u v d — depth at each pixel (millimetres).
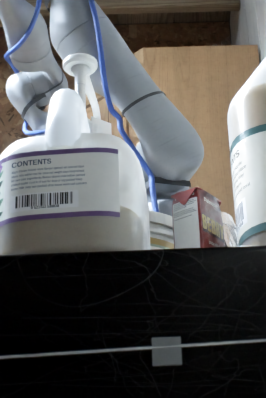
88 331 894
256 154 1028
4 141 3411
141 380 873
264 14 2745
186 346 885
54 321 898
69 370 876
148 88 1562
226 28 3657
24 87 1862
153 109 1542
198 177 2662
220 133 2730
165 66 2834
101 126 1200
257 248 936
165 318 901
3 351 884
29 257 928
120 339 891
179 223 1090
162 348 884
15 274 920
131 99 1545
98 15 1601
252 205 1007
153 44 3617
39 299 908
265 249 936
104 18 1607
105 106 2869
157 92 1563
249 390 870
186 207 1093
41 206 965
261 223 991
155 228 1205
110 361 881
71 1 1601
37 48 1796
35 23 1766
